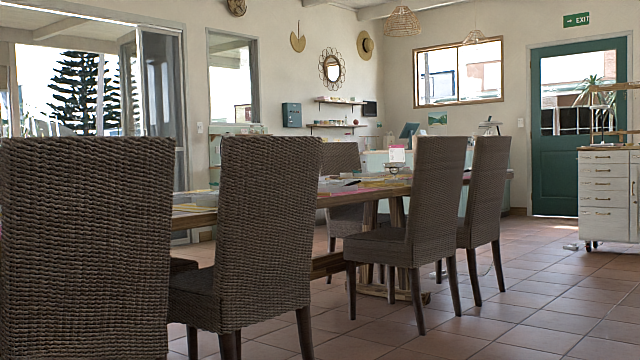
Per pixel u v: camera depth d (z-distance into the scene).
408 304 3.427
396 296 3.500
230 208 1.844
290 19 7.112
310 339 2.227
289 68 7.111
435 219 2.936
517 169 7.513
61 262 1.408
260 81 6.723
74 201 1.413
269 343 2.807
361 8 8.144
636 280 3.841
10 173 1.304
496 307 3.306
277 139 1.938
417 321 2.865
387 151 5.838
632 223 4.569
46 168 1.352
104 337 1.555
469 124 7.903
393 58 8.617
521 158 7.469
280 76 6.989
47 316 1.416
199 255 5.290
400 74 8.557
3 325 1.370
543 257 4.708
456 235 3.368
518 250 5.051
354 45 8.151
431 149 2.788
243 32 6.511
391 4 7.817
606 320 3.004
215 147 6.177
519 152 7.481
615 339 2.712
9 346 1.373
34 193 1.336
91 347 1.525
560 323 2.978
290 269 2.131
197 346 2.572
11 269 1.337
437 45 8.123
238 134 6.329
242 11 6.416
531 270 4.240
